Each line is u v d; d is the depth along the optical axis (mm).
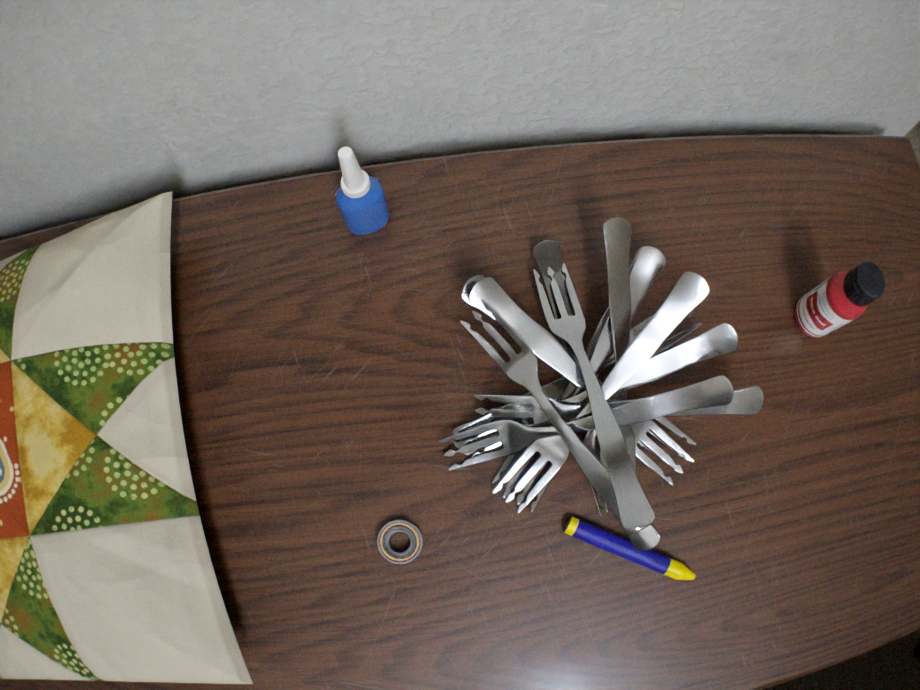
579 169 520
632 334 486
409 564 450
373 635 438
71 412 386
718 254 503
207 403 478
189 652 365
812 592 438
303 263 504
